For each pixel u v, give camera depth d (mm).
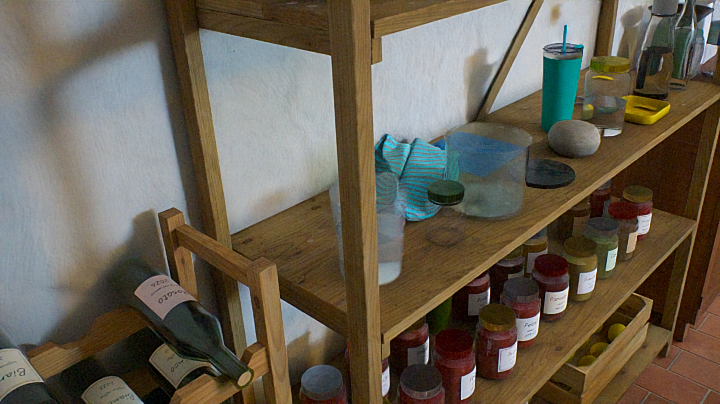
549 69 1466
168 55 979
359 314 871
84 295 993
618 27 2117
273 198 1220
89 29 881
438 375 1221
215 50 1036
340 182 798
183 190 1069
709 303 2343
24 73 837
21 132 856
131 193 1001
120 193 988
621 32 2145
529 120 1626
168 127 1015
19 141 857
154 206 1038
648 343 2141
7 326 919
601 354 1855
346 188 794
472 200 1248
